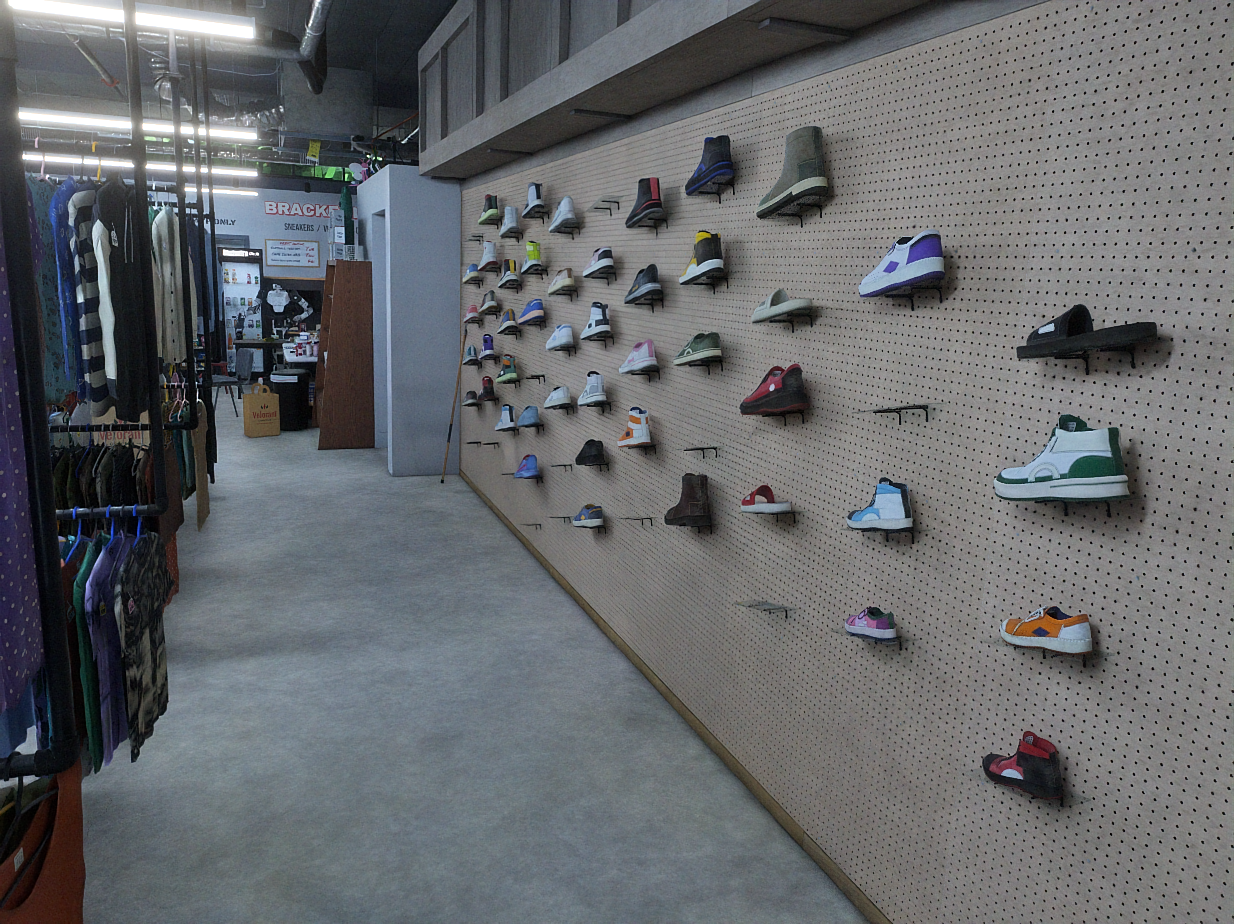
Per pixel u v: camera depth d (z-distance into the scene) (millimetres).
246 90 10384
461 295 7555
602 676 4092
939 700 2293
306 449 8701
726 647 3363
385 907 2569
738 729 3299
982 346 2110
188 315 4157
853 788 2651
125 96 10370
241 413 10541
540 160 5306
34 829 1508
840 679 2691
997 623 2099
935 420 2267
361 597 4930
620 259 4202
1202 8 1593
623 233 4155
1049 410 1940
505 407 5910
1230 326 1568
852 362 2578
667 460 3795
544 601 4986
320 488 7241
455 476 7848
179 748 3349
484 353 6337
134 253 2746
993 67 2046
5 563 1347
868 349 2507
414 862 2767
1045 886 1996
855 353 2563
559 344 4769
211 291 6926
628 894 2665
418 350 7604
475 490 7309
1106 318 1798
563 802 3111
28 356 1291
